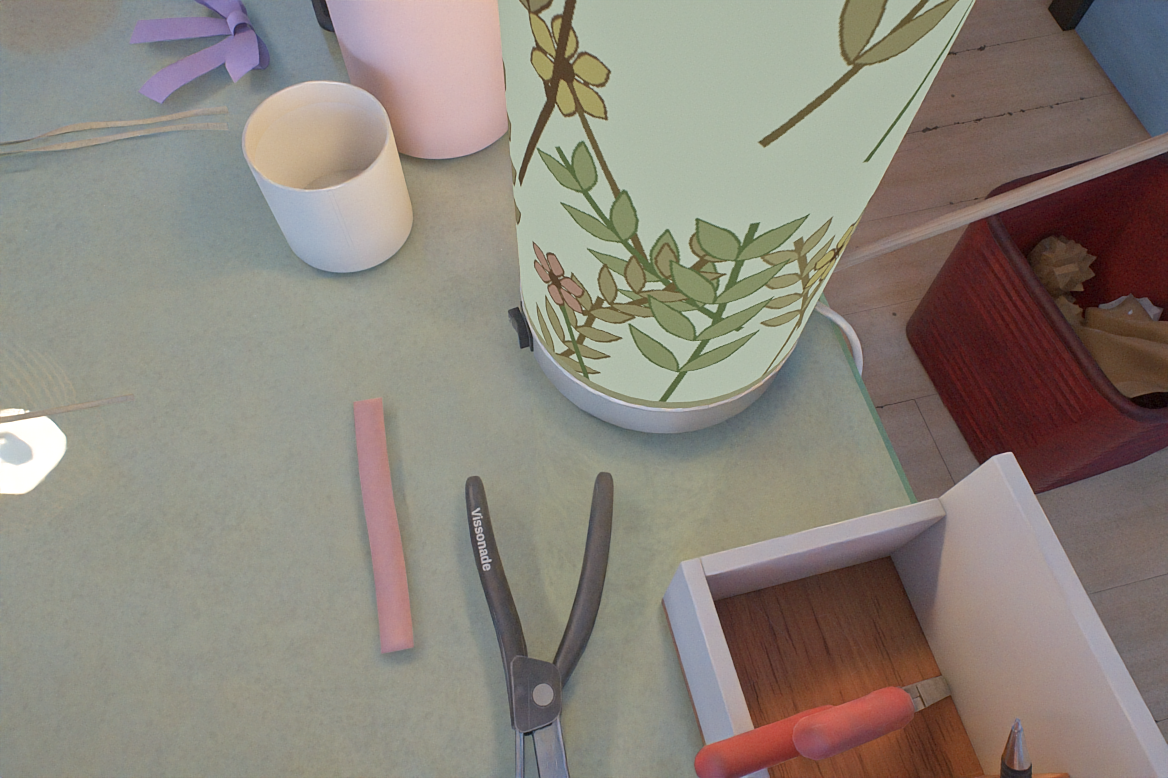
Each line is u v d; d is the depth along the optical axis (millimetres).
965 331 1341
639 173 259
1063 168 1251
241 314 472
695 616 323
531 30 244
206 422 442
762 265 298
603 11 214
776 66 214
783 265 303
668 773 374
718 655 313
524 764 353
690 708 386
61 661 389
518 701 358
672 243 285
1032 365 1215
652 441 444
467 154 516
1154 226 1337
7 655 389
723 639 316
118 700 382
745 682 372
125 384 451
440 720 381
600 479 406
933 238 1634
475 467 435
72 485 426
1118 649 1298
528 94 270
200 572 408
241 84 548
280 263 488
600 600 384
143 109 536
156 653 391
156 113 535
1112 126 1772
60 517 418
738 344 353
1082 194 1327
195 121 533
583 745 378
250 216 502
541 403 452
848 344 1524
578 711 384
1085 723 284
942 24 225
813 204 273
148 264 485
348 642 395
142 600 401
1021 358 1229
